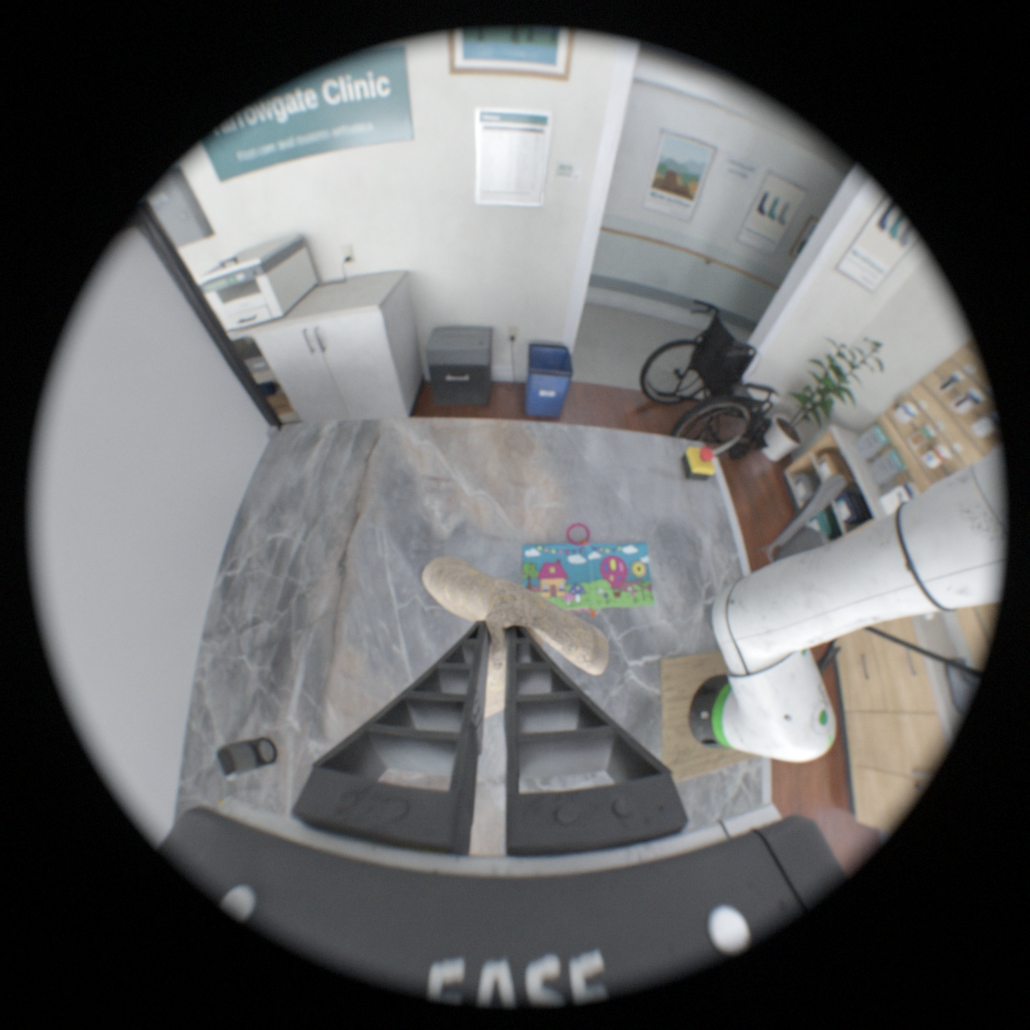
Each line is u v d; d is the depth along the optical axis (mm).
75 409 201
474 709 75
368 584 575
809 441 1903
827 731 240
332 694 468
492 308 1628
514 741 62
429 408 1973
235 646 474
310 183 821
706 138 1229
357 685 483
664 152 1401
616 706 499
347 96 541
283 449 714
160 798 263
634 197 1812
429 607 566
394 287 1236
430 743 63
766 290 2324
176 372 370
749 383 1324
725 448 1797
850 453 1277
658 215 1925
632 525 675
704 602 600
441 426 769
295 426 753
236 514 614
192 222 747
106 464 260
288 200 863
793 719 265
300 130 607
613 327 2687
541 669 92
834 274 1000
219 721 393
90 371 211
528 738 64
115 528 282
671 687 500
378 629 537
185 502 443
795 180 1285
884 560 152
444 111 652
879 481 1155
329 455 711
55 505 188
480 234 1204
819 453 1631
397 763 67
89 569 235
